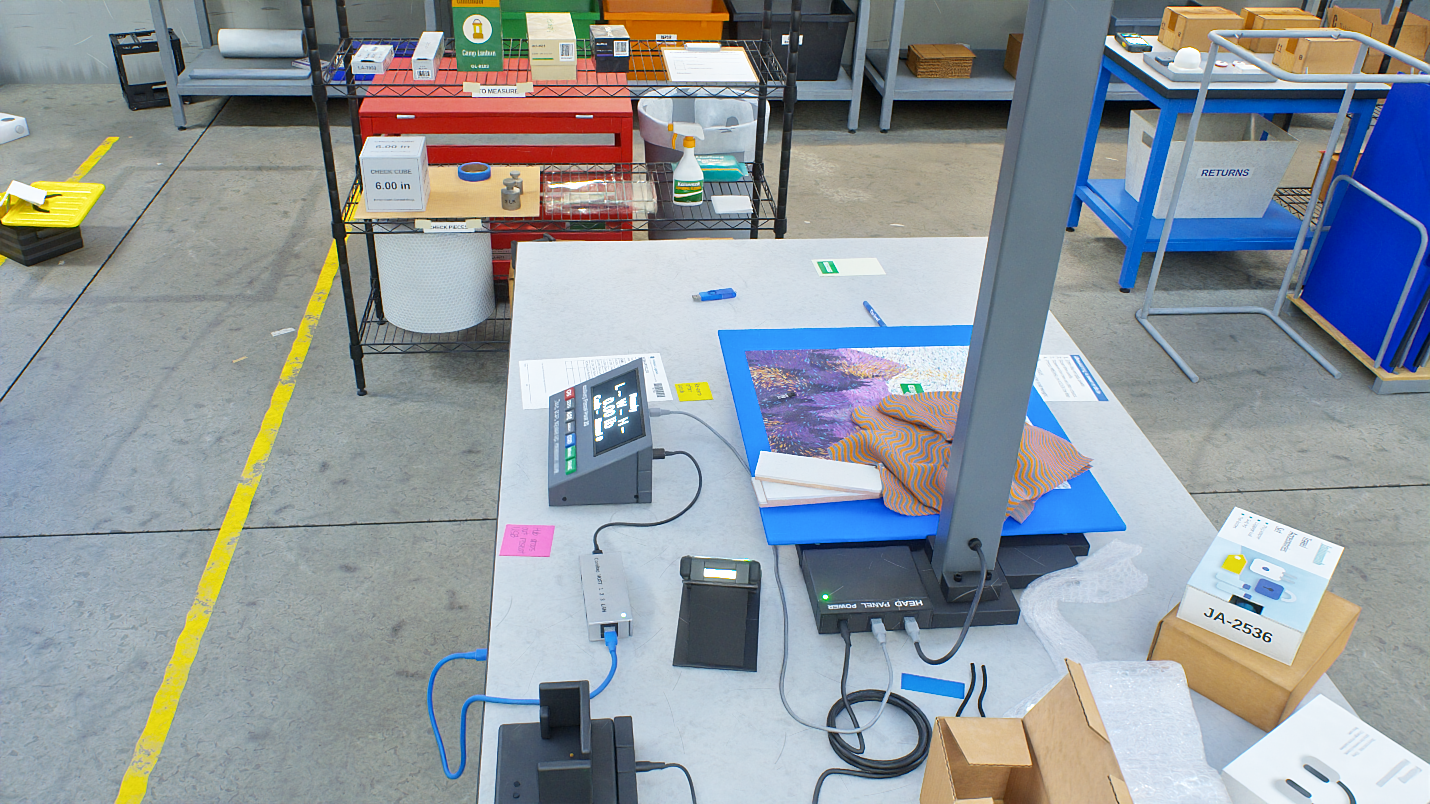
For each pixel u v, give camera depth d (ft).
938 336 5.833
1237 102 12.135
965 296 6.651
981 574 4.091
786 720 3.907
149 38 17.972
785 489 4.579
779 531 4.461
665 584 4.466
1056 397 5.739
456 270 10.542
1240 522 4.326
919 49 17.933
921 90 17.288
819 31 17.011
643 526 4.757
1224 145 12.897
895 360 5.607
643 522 4.786
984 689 4.041
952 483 4.135
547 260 6.858
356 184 10.729
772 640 4.228
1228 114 13.855
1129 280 13.133
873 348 5.700
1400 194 11.417
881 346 5.725
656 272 6.773
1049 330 6.337
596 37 9.678
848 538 4.449
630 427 4.878
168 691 7.665
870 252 7.114
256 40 17.216
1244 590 3.998
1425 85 11.167
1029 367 3.847
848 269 6.893
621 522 4.755
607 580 4.345
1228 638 4.010
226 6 17.845
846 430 5.071
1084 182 14.307
